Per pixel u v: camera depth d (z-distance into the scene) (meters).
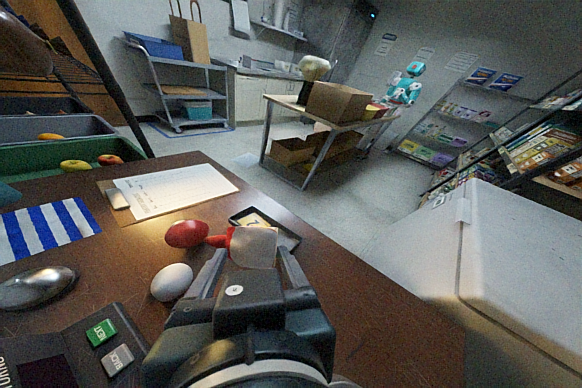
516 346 0.385
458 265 0.502
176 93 1.795
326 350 0.079
